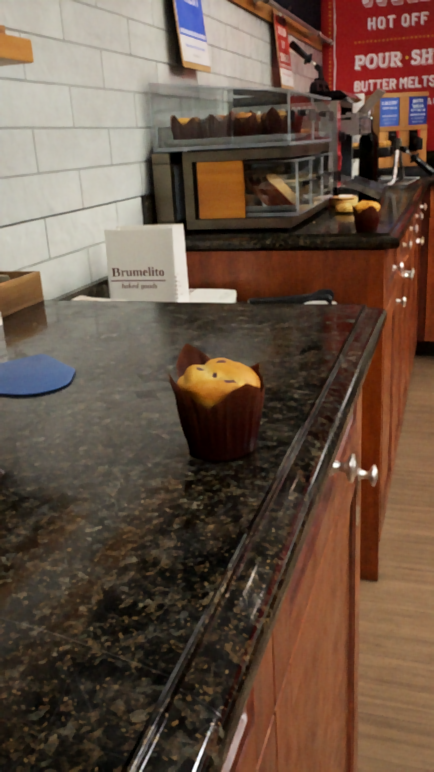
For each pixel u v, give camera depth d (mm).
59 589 370
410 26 3698
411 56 3743
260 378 516
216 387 485
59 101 1340
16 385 689
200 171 1728
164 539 411
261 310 943
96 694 298
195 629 334
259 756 487
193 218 1771
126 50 1599
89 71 1444
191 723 289
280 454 512
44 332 894
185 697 301
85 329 897
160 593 362
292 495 467
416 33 3701
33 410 628
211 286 1741
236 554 392
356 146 2823
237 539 407
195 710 295
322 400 625
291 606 581
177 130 1731
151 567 385
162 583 370
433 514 2183
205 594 359
